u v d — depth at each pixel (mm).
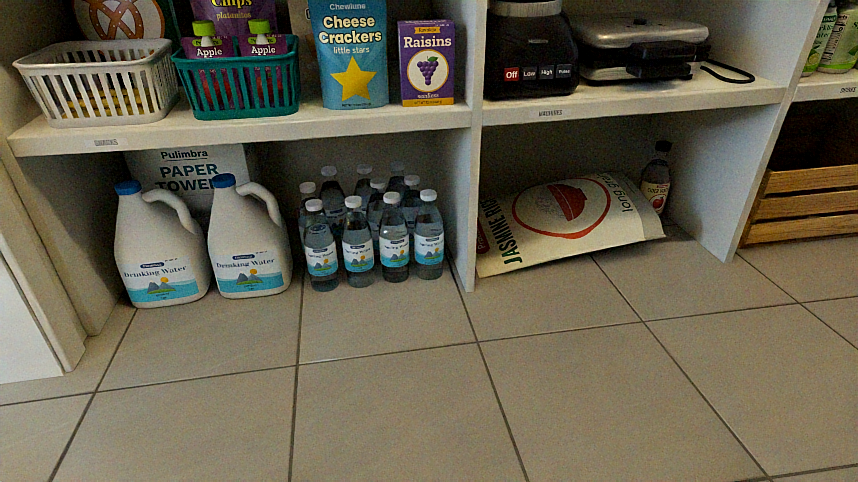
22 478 759
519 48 895
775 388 877
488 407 848
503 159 1403
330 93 887
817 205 1191
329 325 1025
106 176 1109
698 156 1234
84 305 974
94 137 821
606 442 790
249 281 1075
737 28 1083
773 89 973
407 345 973
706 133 1200
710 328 1004
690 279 1137
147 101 874
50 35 958
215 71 860
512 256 1174
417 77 889
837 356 939
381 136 1313
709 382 889
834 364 922
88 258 1003
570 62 918
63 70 788
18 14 871
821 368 915
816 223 1220
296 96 890
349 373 915
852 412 836
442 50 871
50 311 881
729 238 1160
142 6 954
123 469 766
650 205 1195
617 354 946
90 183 1040
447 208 1226
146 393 886
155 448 794
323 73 882
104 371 933
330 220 1205
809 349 954
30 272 839
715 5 1138
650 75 942
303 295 1110
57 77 895
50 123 835
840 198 1191
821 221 1219
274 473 754
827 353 945
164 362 947
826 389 875
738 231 1142
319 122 865
